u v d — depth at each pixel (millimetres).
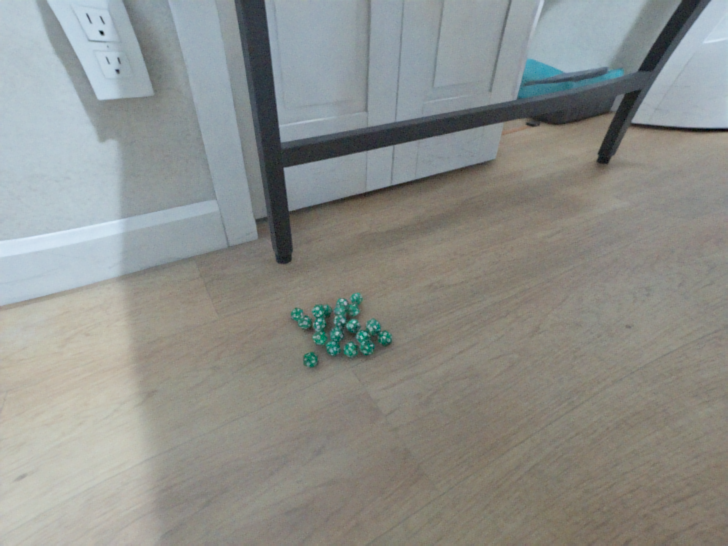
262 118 573
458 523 379
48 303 649
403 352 554
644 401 490
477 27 876
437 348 560
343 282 687
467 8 840
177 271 719
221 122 655
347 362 540
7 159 568
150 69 584
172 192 691
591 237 801
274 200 653
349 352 534
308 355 523
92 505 400
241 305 640
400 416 472
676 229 820
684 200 921
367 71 804
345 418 470
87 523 389
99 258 676
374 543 366
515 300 644
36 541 385
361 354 551
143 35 562
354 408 481
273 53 702
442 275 701
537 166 1115
